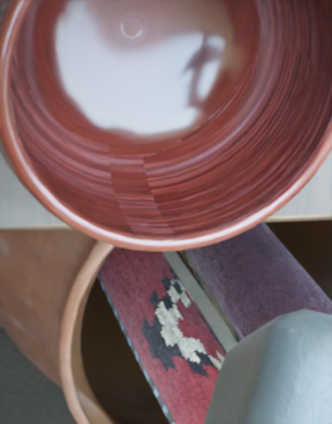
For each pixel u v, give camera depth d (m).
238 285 0.871
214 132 0.445
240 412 0.080
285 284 0.845
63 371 0.896
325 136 0.406
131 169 0.437
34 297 0.960
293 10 0.421
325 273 1.207
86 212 0.398
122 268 1.034
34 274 0.954
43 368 1.037
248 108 0.443
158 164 0.441
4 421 1.215
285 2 0.422
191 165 0.441
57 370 0.986
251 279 0.864
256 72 0.441
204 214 0.419
